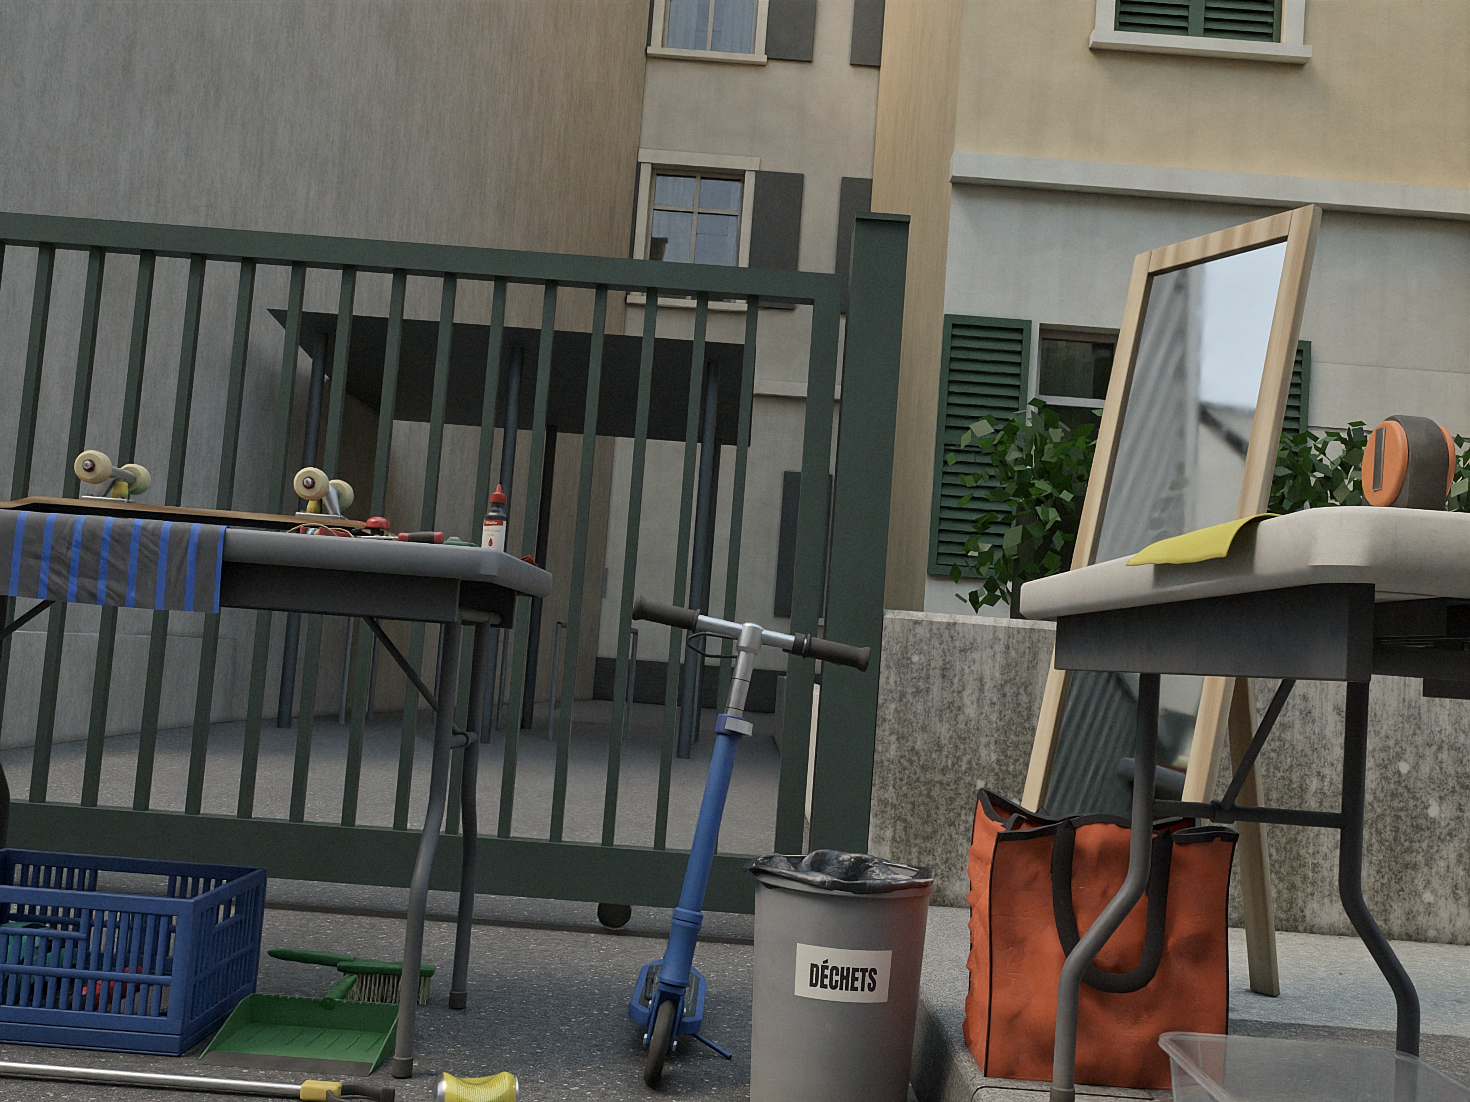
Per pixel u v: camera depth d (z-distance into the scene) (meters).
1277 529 0.915
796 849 3.082
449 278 3.191
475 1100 1.803
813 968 1.856
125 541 1.940
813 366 3.160
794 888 1.866
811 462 3.144
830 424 3.150
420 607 1.981
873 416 3.122
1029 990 1.775
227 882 2.328
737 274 3.175
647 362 3.178
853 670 3.081
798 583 3.125
